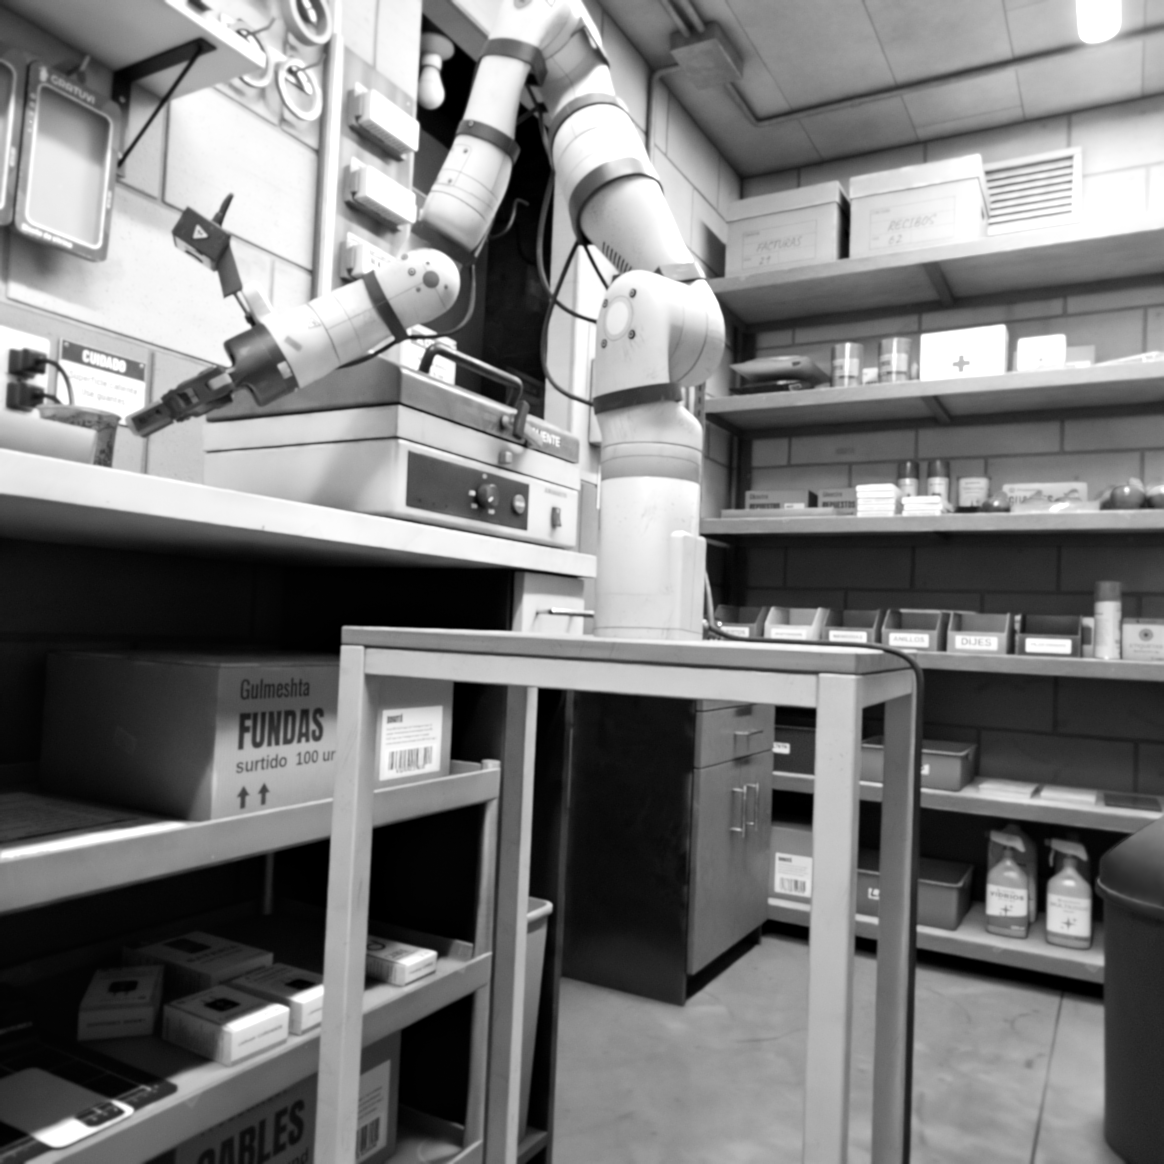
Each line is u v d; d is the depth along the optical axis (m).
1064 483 2.631
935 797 2.463
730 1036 2.006
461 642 0.775
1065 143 2.781
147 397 1.312
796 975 2.386
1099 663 2.298
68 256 1.207
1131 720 2.620
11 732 1.155
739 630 2.776
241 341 0.958
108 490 0.756
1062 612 2.717
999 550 2.808
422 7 1.905
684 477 0.843
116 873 0.780
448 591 1.360
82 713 1.057
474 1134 1.234
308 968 1.225
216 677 0.955
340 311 0.981
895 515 2.554
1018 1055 1.974
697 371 0.880
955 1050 1.985
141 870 0.800
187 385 0.907
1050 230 2.403
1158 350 2.637
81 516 0.828
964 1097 1.780
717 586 3.159
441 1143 1.268
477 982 1.223
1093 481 2.697
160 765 0.989
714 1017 2.102
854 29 2.450
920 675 0.719
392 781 1.182
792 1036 2.020
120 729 1.024
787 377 2.847
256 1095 0.911
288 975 1.103
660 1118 1.656
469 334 2.406
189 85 1.279
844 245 2.814
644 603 0.829
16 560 1.157
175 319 1.344
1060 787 2.550
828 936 0.634
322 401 1.149
